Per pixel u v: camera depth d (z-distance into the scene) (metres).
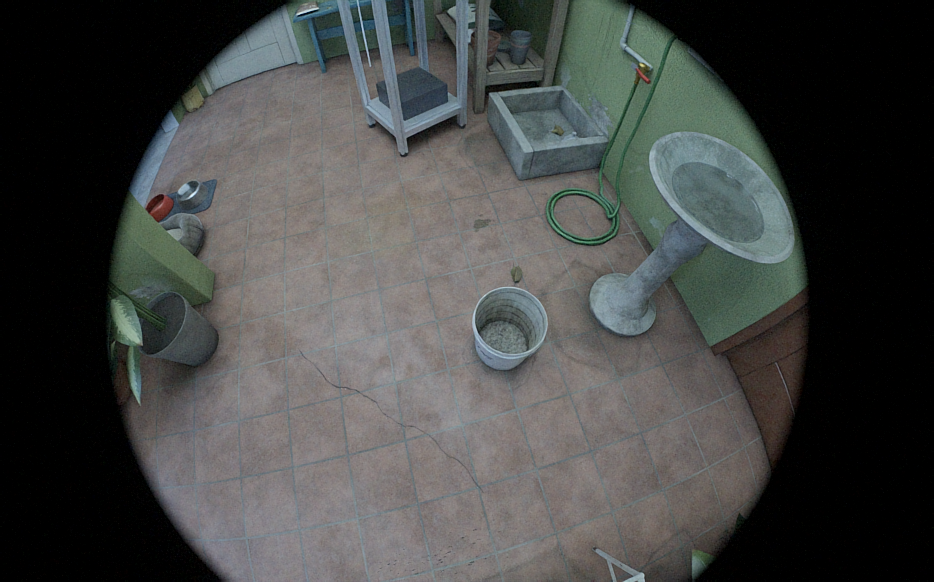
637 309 1.099
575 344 1.157
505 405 1.066
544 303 1.232
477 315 1.026
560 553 0.870
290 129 1.756
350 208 1.457
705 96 0.860
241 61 1.981
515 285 1.268
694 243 0.772
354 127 1.736
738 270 0.947
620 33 1.110
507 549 0.880
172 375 1.110
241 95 1.998
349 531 0.901
